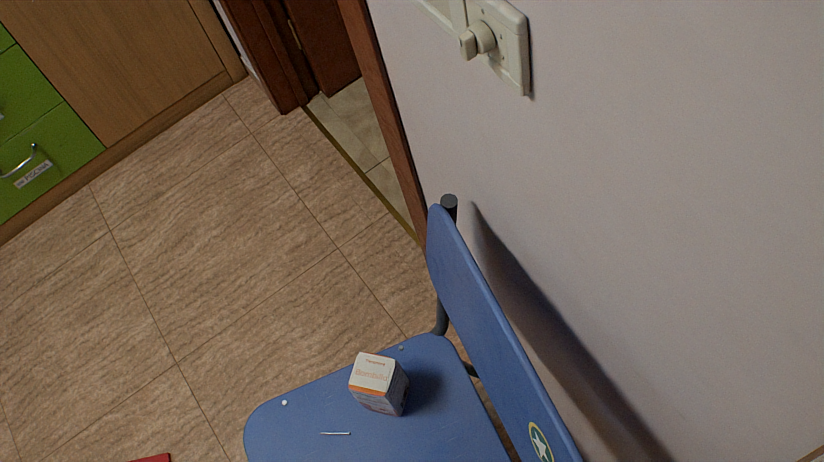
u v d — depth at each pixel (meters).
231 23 1.738
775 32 0.280
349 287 1.695
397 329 1.618
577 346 0.847
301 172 1.898
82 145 1.909
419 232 1.246
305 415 1.077
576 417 1.100
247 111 2.049
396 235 1.747
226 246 1.816
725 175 0.376
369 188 1.833
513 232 0.791
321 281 1.716
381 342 1.608
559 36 0.442
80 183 1.997
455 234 0.779
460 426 1.029
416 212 1.158
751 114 0.326
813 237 0.337
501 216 0.794
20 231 1.966
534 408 0.700
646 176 0.455
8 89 1.644
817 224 0.328
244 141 1.990
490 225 0.856
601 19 0.390
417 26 0.652
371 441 1.040
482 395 1.506
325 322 1.658
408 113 0.866
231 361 1.645
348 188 1.844
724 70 0.324
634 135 0.437
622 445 0.950
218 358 1.655
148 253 1.848
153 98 1.958
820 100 0.279
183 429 1.575
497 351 0.762
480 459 0.999
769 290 0.403
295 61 1.894
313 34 1.813
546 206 0.651
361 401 1.015
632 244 0.537
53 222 1.966
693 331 0.532
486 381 0.857
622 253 0.564
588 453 1.196
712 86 0.340
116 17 1.710
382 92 0.875
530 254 0.786
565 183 0.580
